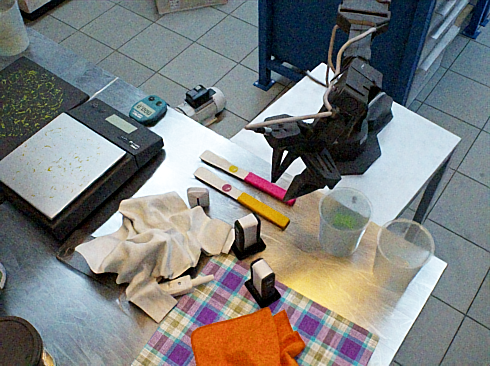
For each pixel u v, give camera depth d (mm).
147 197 1036
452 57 2730
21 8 2876
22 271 1004
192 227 1033
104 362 897
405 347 1811
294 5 2189
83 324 939
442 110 2498
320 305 954
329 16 2114
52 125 1137
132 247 942
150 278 989
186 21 2933
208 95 2357
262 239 1043
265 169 1149
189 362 894
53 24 2933
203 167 1144
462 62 2706
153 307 943
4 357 786
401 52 2014
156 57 2749
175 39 2837
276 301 960
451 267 1995
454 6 1901
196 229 1041
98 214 1082
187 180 1133
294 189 869
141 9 3006
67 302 965
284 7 2231
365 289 976
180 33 2868
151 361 895
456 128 2427
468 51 2759
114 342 918
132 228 1025
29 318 946
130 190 1118
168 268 949
